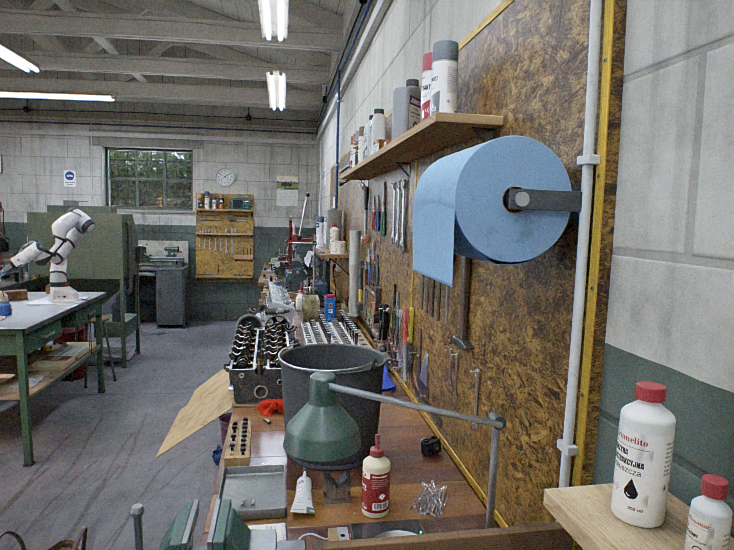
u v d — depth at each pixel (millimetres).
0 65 5112
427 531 1057
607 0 724
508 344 1055
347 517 1101
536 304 940
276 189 7242
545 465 897
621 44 722
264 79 5615
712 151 571
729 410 545
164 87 6492
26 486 2752
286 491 1200
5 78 6177
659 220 658
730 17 543
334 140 4901
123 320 4908
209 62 5440
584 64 789
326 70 5632
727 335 550
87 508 2578
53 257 3586
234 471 1260
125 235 4919
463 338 1278
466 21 1370
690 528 460
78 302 3706
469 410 1269
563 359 846
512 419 1031
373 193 2647
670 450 520
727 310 551
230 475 1257
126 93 6427
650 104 673
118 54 5283
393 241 2107
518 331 1011
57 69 5268
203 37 4303
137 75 6111
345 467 1311
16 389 3081
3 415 3697
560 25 858
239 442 1363
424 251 919
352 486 1232
